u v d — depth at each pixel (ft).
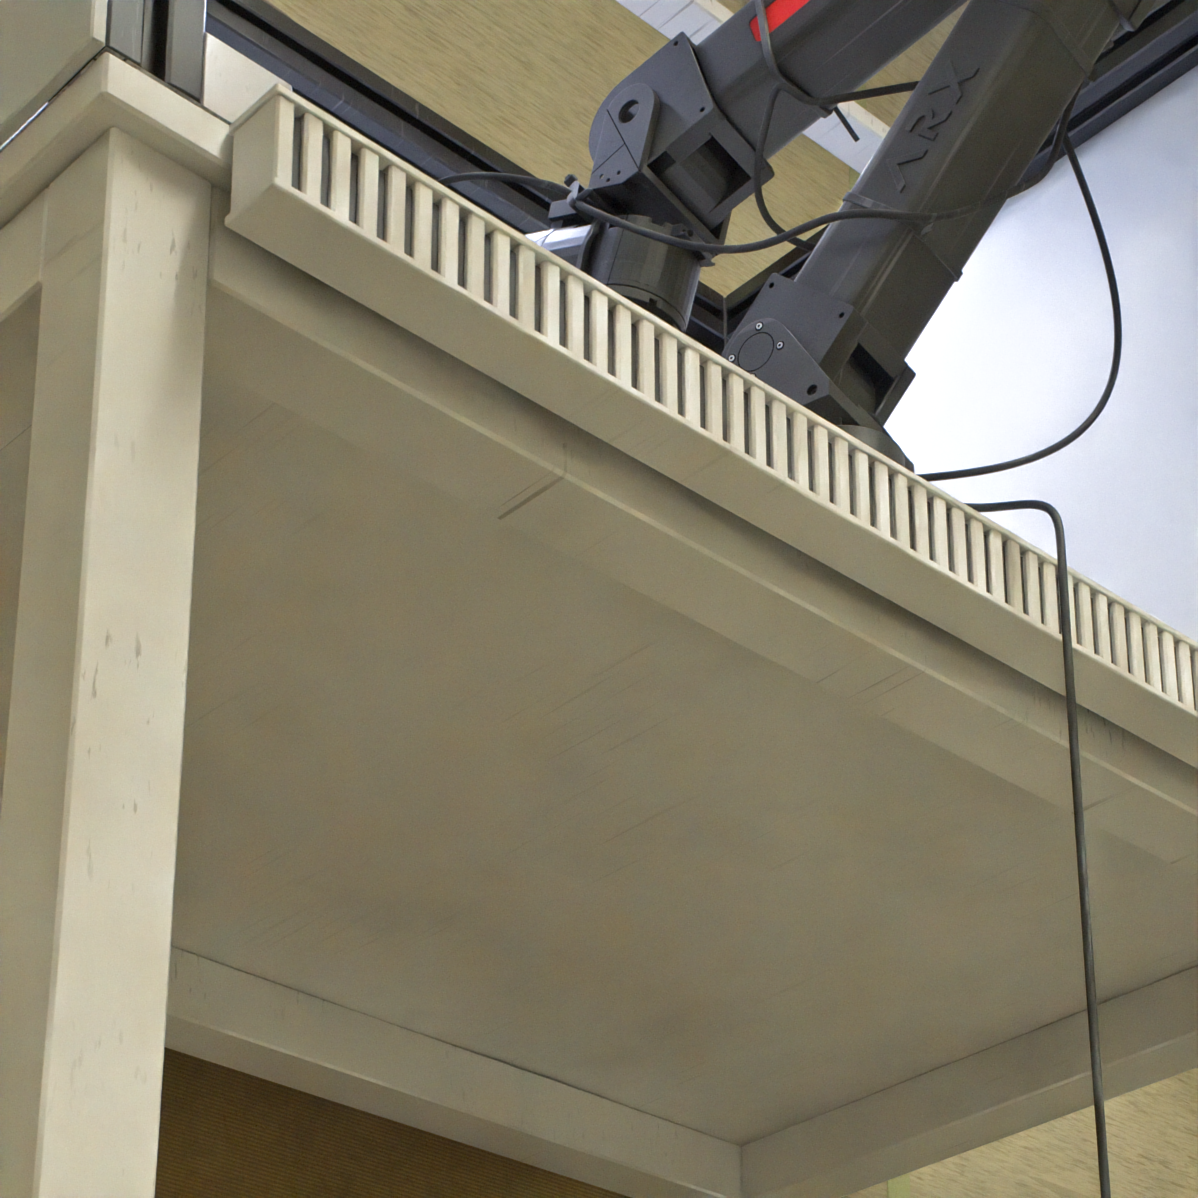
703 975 5.468
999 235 6.709
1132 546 6.118
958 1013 5.646
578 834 4.934
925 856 5.025
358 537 4.101
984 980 5.505
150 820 3.073
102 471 3.172
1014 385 6.533
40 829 3.029
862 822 4.906
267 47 6.290
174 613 3.184
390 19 7.598
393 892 5.130
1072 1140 8.307
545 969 5.435
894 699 4.260
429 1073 5.683
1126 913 5.245
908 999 5.581
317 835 4.928
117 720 3.082
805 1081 5.954
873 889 5.141
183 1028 5.332
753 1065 5.873
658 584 3.968
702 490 3.850
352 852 4.987
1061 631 4.243
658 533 3.854
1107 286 6.391
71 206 3.367
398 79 7.551
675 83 4.771
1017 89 4.410
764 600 4.008
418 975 5.454
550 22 8.083
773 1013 5.635
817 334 4.401
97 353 3.223
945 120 4.411
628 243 4.737
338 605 4.263
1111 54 6.384
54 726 3.067
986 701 4.275
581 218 4.904
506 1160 6.669
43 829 3.024
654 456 3.779
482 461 3.702
